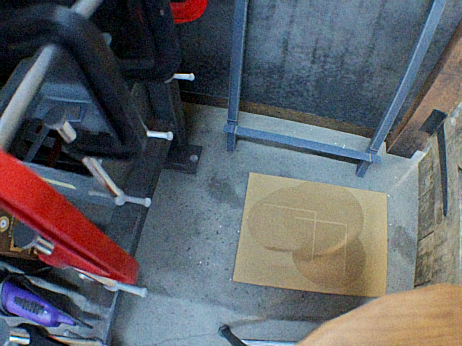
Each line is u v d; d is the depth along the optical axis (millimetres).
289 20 699
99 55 170
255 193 921
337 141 1006
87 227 174
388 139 984
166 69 307
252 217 892
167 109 730
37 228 160
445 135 764
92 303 588
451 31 582
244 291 813
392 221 898
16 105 150
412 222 897
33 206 127
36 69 160
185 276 825
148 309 785
